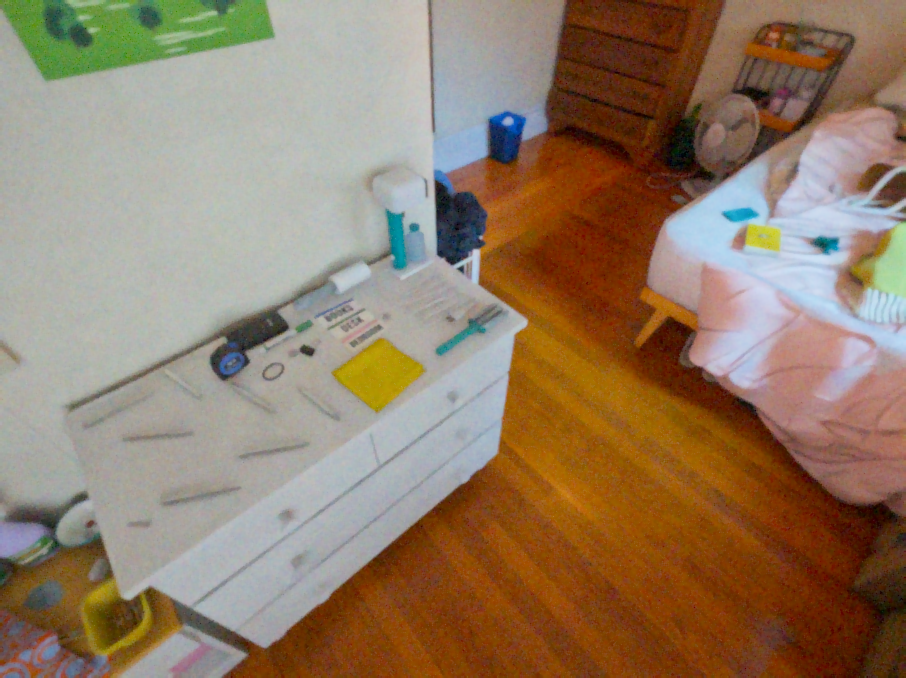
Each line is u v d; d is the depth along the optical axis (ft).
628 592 4.602
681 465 5.571
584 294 7.792
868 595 4.506
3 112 2.120
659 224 9.295
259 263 3.465
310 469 2.746
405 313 3.675
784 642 4.301
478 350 3.392
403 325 3.579
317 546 3.495
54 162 2.341
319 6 2.755
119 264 2.815
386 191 3.399
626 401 6.237
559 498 5.287
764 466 5.557
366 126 3.420
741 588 4.623
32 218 2.408
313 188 3.414
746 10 9.153
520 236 9.015
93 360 3.038
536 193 10.191
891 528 4.802
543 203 9.890
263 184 3.141
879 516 5.126
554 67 11.428
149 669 3.153
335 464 3.001
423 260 4.102
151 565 2.357
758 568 4.753
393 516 4.185
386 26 3.097
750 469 5.530
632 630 4.373
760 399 5.452
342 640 4.326
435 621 4.432
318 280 3.943
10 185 2.278
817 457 5.381
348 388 3.140
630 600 4.551
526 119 10.692
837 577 4.690
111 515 2.540
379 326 3.568
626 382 6.465
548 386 6.422
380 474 3.525
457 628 4.390
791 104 8.885
